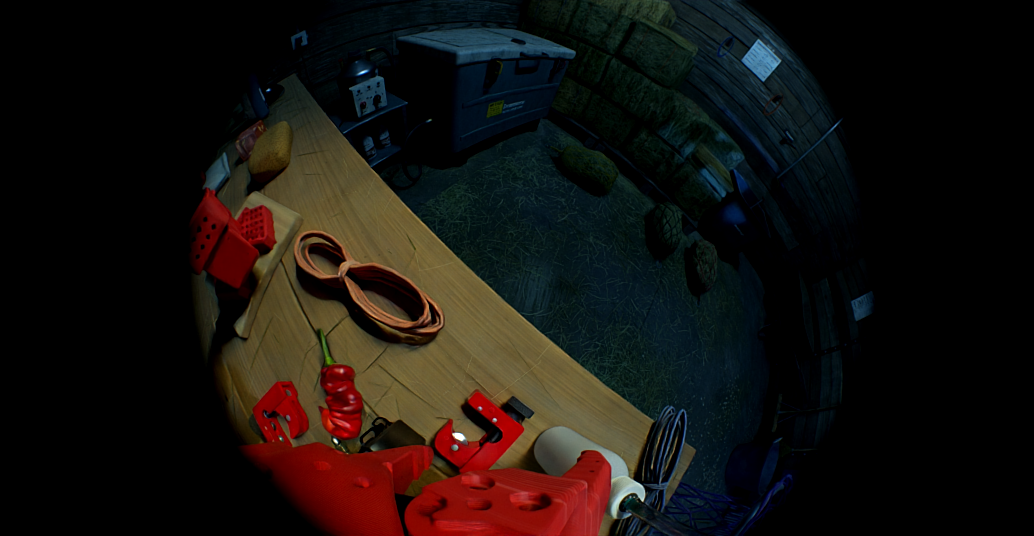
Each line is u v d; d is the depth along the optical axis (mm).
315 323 124
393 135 1141
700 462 911
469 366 152
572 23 1024
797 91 577
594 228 1416
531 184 1423
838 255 945
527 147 1586
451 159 1317
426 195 1175
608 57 1133
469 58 660
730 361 1341
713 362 1279
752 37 560
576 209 1440
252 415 53
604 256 1345
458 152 1221
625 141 1737
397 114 1265
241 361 73
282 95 202
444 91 804
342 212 166
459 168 1318
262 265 106
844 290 819
